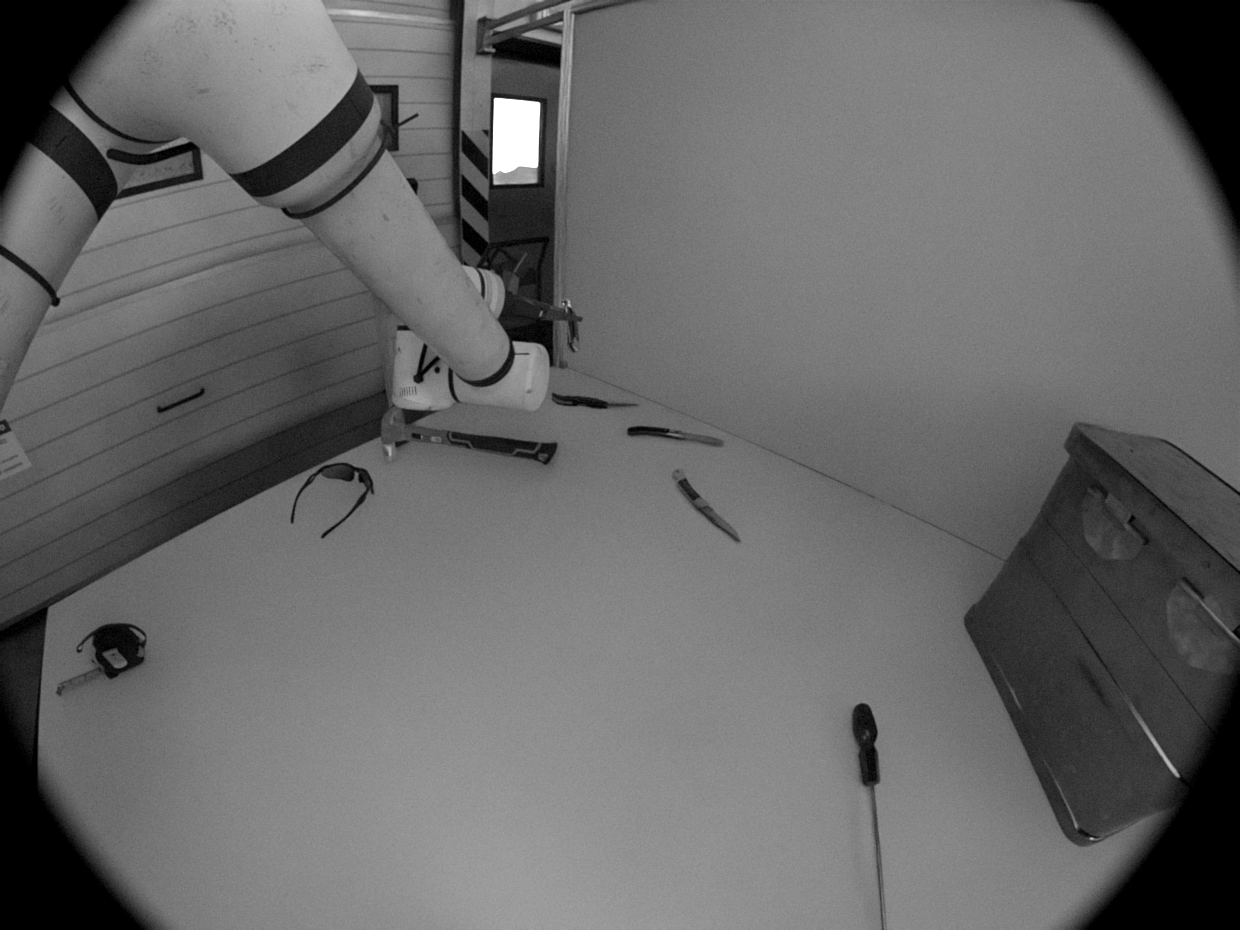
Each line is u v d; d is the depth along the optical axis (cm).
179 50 11.0
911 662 51.7
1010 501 63.9
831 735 44.1
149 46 10.1
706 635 56.7
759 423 94.3
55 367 88.0
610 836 35.3
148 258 106.1
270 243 142.3
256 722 38.8
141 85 11.5
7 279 11.2
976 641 52.4
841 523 76.2
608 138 87.0
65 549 104.1
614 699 48.7
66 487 100.9
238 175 19.6
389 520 70.7
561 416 102.0
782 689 49.8
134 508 126.7
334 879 27.3
